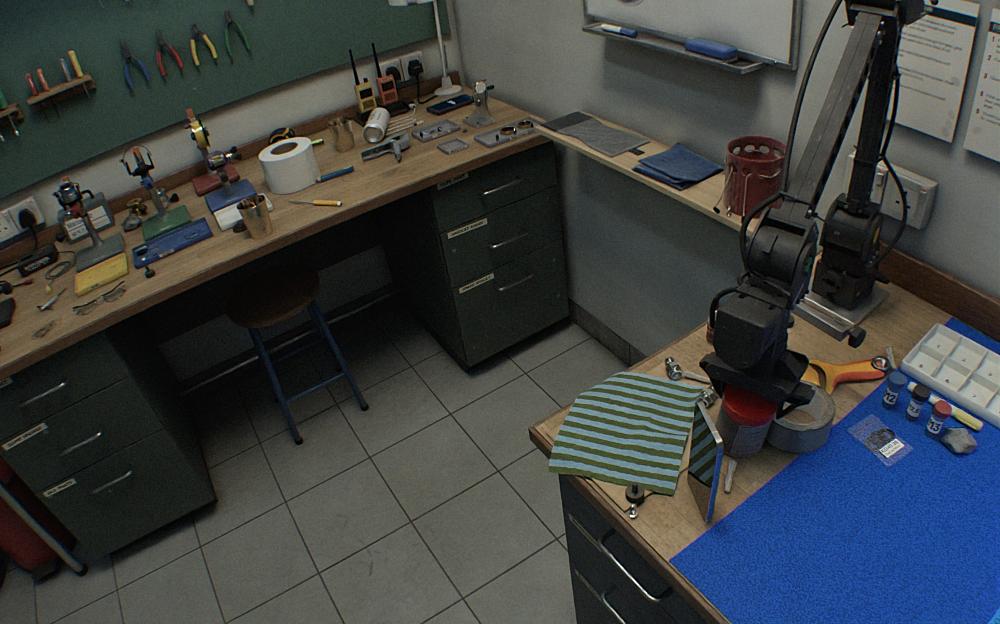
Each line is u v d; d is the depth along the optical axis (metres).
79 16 1.444
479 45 2.087
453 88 2.180
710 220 1.533
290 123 2.001
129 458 1.553
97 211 1.659
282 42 1.828
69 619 1.547
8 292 1.357
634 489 0.820
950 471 0.793
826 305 1.082
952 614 0.638
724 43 1.229
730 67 1.165
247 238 1.525
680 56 1.261
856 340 0.834
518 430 2.011
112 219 1.699
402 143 1.807
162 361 2.037
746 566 0.736
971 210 0.946
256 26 1.757
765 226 0.722
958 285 1.005
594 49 1.604
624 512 0.822
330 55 1.938
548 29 1.728
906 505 0.765
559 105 1.857
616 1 1.432
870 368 0.948
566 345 2.303
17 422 1.316
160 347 2.090
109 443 1.498
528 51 1.861
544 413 2.057
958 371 0.928
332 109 2.062
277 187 1.688
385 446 2.009
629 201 1.782
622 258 1.940
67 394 1.371
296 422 2.128
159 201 1.634
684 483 0.847
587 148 1.564
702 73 1.336
